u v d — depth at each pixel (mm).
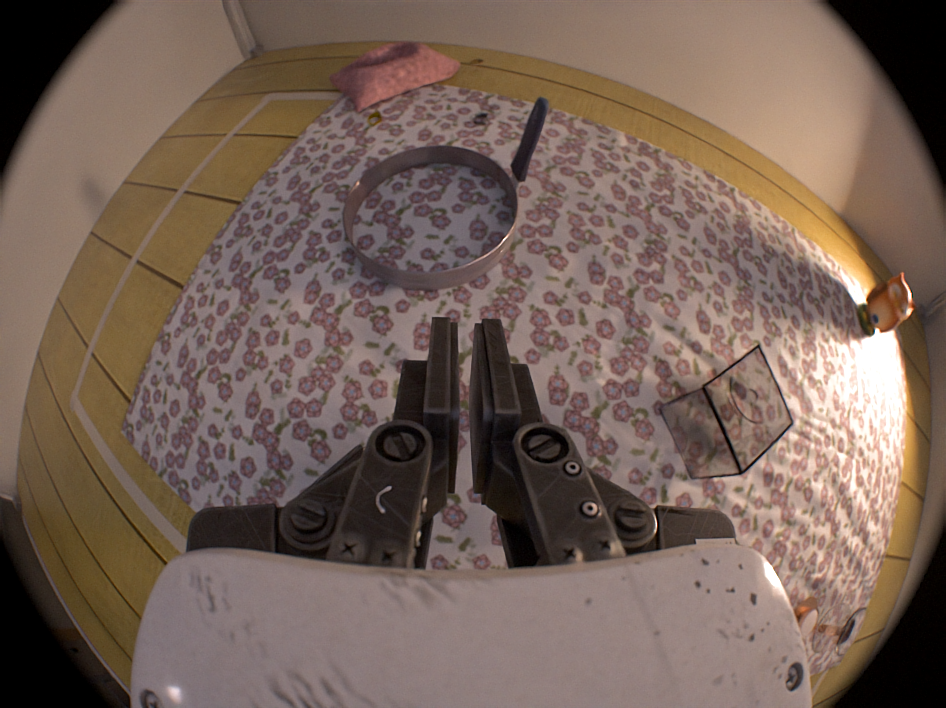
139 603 228
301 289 347
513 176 343
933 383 271
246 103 491
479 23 456
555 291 341
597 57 446
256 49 560
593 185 385
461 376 316
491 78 467
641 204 377
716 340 323
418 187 385
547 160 398
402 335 329
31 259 268
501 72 475
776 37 214
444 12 448
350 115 441
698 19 281
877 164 239
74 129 244
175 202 412
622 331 327
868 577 198
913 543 179
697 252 357
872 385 298
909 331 326
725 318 331
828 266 360
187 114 518
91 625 186
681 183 392
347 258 357
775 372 311
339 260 356
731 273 349
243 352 327
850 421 285
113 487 276
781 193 404
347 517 52
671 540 58
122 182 462
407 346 326
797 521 256
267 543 52
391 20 484
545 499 58
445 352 87
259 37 541
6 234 161
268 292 347
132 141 430
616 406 306
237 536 52
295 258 360
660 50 375
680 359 318
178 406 309
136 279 368
